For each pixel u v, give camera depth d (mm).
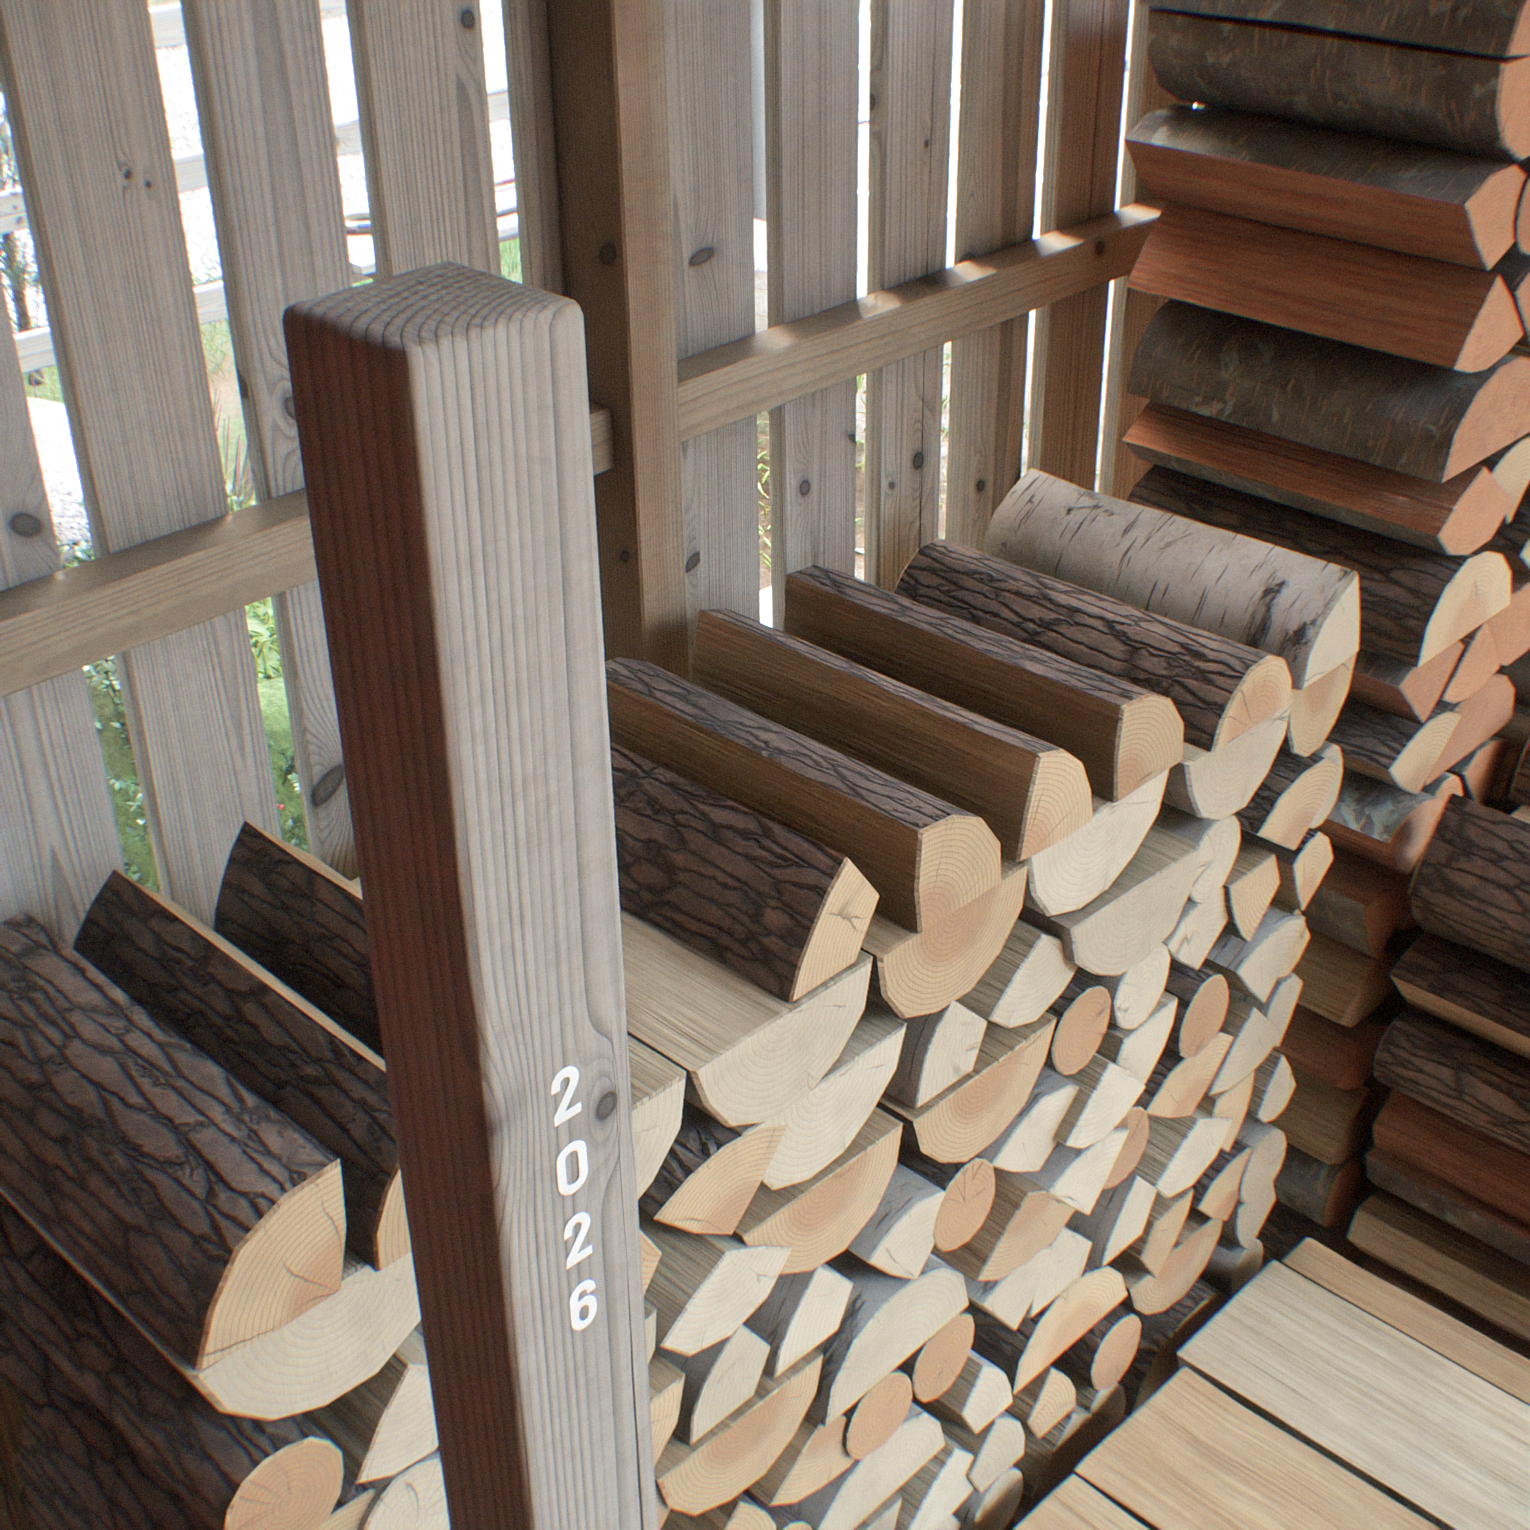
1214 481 1878
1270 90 1684
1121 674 1598
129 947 1243
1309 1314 1905
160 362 1300
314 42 1298
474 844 491
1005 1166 1579
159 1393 1136
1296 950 1838
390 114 1357
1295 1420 1797
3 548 1268
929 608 1609
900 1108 1452
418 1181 577
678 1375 1347
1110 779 1477
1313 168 1658
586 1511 628
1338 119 1670
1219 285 1780
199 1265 1027
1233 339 1818
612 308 1487
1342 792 1920
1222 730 1544
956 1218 1534
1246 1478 1745
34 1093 1134
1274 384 1780
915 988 1375
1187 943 1683
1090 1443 1880
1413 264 1681
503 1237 554
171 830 1436
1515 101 1558
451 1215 570
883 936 1349
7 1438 1525
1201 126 1742
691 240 1592
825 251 1705
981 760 1416
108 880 1274
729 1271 1341
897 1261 1494
